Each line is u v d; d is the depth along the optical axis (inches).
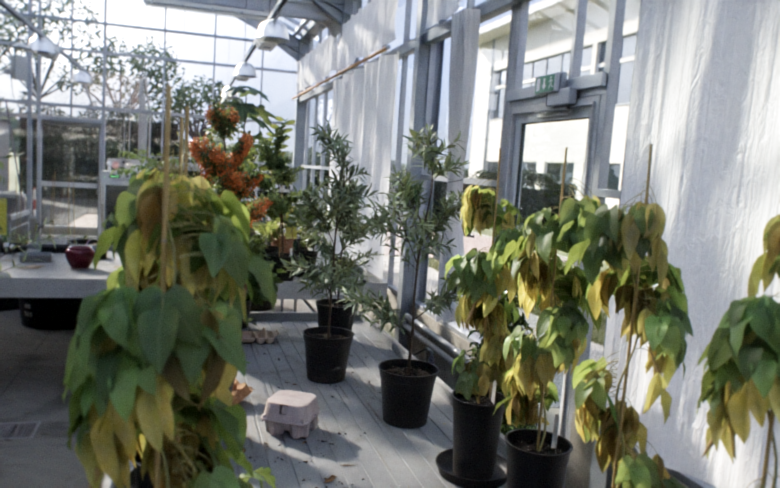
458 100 172.07
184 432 32.45
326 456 78.61
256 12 306.36
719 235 91.81
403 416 88.21
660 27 105.31
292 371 110.15
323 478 73.05
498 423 74.02
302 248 232.20
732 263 90.29
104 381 26.82
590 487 120.93
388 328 254.60
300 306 299.40
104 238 39.88
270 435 83.59
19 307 238.78
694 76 93.14
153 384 27.07
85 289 168.19
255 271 31.00
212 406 32.10
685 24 96.39
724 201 91.16
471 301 71.00
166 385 27.96
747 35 88.55
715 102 91.52
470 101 172.71
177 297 27.09
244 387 92.73
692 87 93.38
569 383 136.40
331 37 346.67
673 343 45.04
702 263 93.47
